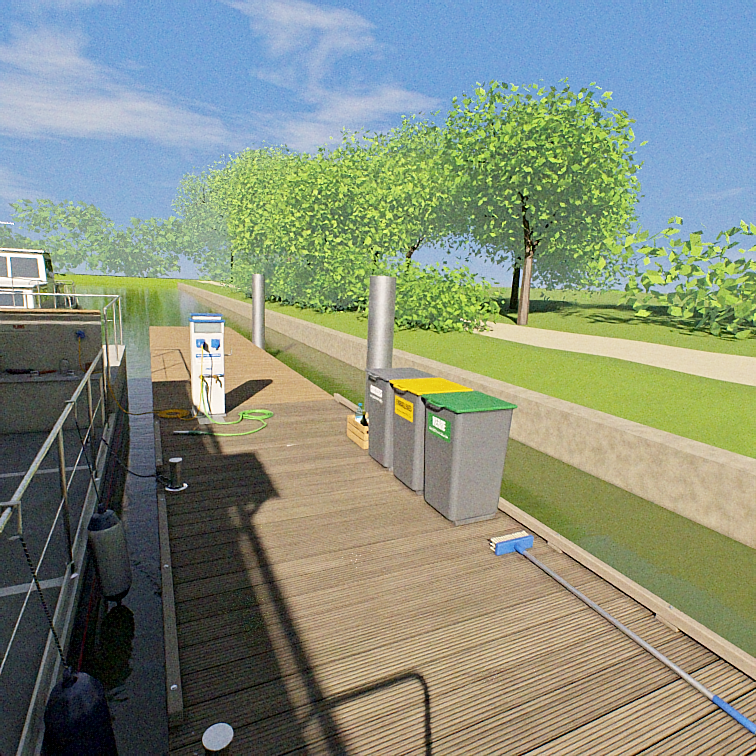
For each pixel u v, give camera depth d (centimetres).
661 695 176.8
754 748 158.0
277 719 159.8
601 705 171.3
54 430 204.7
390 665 184.7
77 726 151.1
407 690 173.7
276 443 427.1
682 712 170.0
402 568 248.2
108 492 388.1
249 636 196.1
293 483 345.1
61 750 151.3
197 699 165.8
